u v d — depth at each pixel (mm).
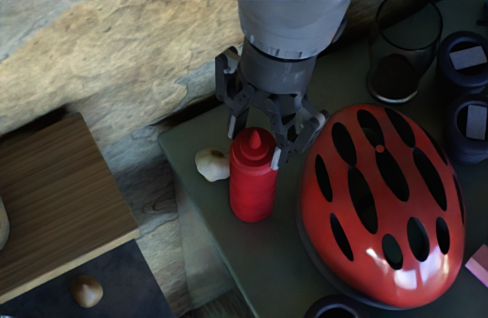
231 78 1145
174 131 1356
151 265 1839
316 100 1376
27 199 1154
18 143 1180
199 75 1324
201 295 1848
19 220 1145
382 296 1204
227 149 1347
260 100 1114
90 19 1078
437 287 1193
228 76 1138
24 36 1045
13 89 1116
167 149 1346
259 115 1366
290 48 1000
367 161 1210
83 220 1146
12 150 1177
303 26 926
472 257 1267
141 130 1372
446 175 1214
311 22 918
